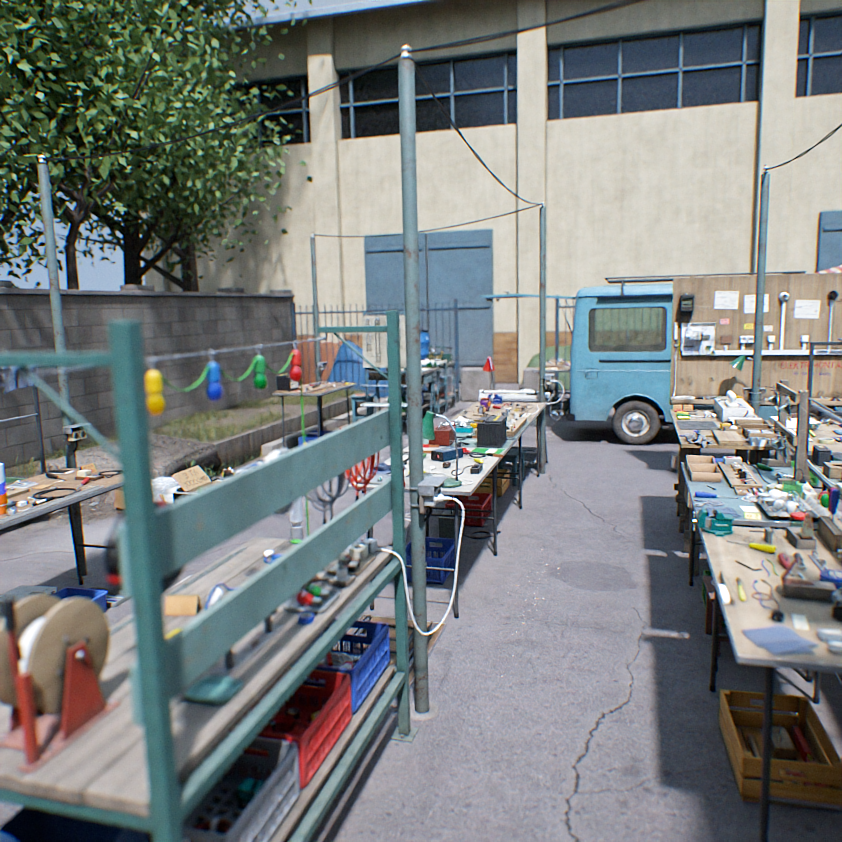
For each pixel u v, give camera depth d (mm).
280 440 9101
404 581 2881
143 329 9713
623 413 8809
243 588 1758
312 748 2239
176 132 9698
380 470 4410
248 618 1781
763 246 5545
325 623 2244
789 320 6821
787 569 2447
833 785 2472
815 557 2756
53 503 3787
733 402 5212
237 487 1720
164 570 1455
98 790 1464
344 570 2513
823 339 6766
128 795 1446
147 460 1333
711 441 4498
